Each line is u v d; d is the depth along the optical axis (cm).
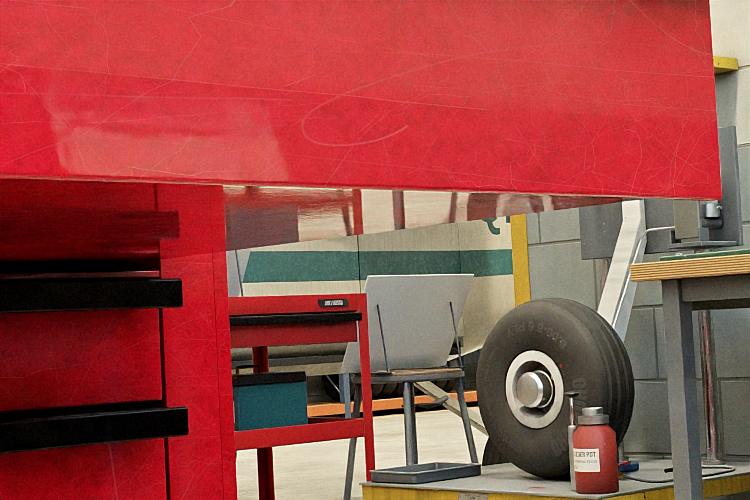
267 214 75.2
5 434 99.9
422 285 472.4
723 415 414.6
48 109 51.4
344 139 59.8
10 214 68.0
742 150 410.0
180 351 112.9
